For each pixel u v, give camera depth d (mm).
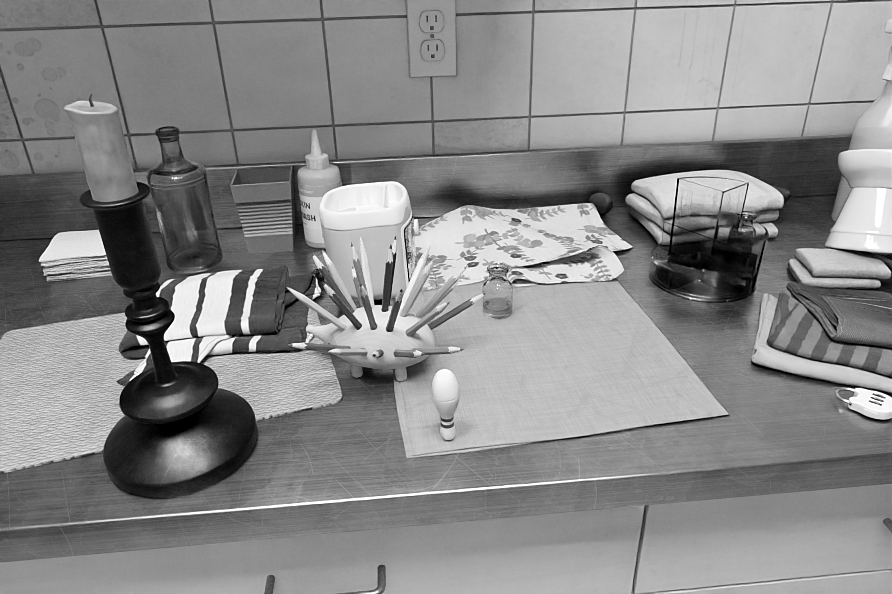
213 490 574
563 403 665
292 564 625
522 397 675
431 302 694
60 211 1042
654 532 651
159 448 573
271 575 629
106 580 613
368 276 713
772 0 1010
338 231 787
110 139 466
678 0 997
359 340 678
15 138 1000
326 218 788
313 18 965
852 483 608
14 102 977
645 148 1083
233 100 1005
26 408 674
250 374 717
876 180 868
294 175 1050
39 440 630
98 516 551
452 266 933
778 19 1024
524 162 1075
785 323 746
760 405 659
